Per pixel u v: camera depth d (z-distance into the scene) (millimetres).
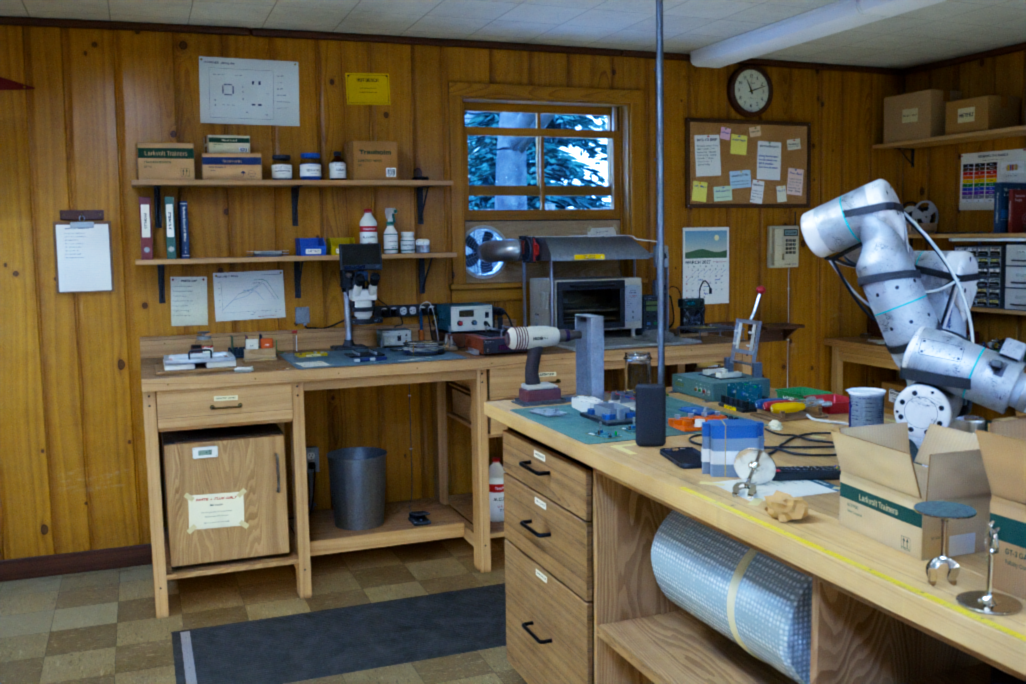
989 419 5007
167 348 4119
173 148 3912
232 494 3646
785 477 1877
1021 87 4710
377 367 3748
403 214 4464
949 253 2135
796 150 5204
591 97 4735
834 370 5342
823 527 1578
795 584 1749
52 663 3177
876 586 1341
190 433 3735
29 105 3867
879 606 1409
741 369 4411
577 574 2373
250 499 3673
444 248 4550
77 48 3909
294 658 3200
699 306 4619
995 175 4888
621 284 4455
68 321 3987
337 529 4118
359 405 4467
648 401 2203
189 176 3945
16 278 3901
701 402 2789
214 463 3613
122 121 3999
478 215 4670
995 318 4939
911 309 1825
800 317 5321
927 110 4995
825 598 1545
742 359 4400
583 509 2321
